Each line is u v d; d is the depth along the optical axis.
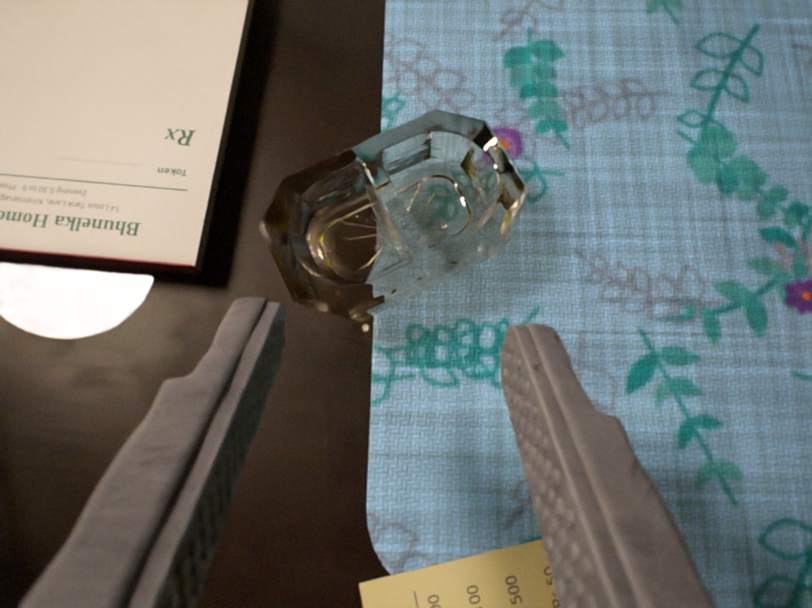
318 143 0.239
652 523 0.081
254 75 0.248
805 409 0.200
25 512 0.202
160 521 0.072
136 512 0.073
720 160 0.225
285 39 0.252
